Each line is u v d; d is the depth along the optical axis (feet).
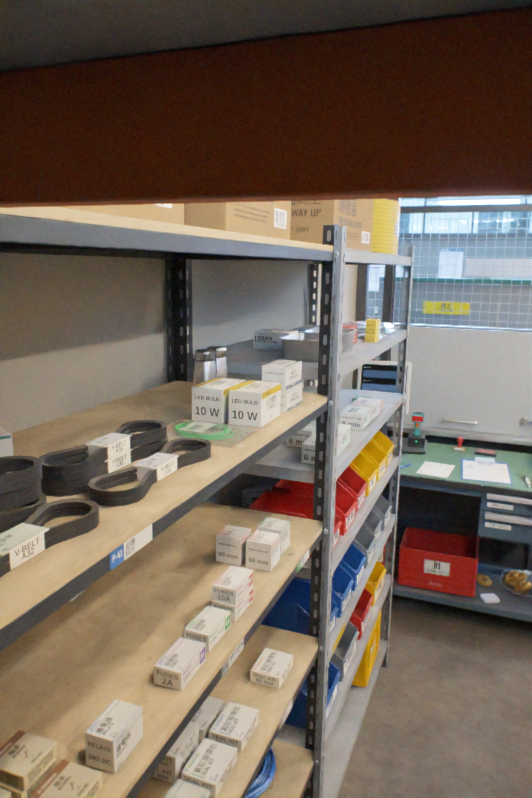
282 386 4.408
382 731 8.356
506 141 0.554
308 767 5.642
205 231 2.797
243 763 4.160
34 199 0.749
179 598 4.073
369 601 8.238
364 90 0.589
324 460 5.248
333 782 7.027
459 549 11.541
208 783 3.883
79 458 3.030
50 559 2.179
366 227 6.341
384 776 7.616
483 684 9.340
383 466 8.218
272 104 0.623
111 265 4.661
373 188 0.603
